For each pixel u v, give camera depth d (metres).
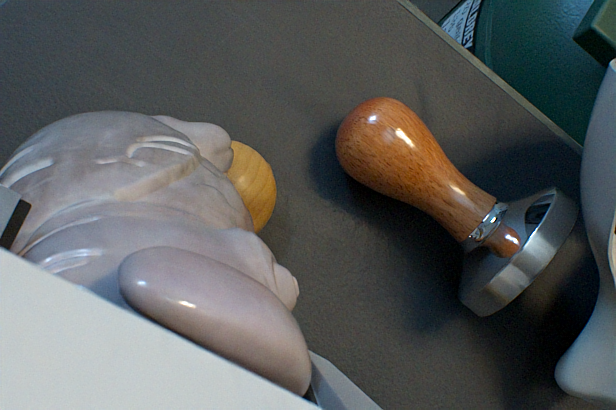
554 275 0.287
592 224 0.215
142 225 0.086
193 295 0.065
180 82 0.255
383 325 0.259
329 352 0.250
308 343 0.249
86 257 0.076
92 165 0.104
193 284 0.067
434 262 0.271
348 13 0.284
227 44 0.264
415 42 0.291
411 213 0.273
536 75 0.469
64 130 0.120
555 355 0.279
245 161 0.179
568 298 0.287
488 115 0.295
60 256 0.077
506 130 0.296
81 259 0.076
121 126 0.122
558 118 0.462
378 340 0.257
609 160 0.199
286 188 0.259
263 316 0.070
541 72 0.466
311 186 0.262
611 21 0.382
